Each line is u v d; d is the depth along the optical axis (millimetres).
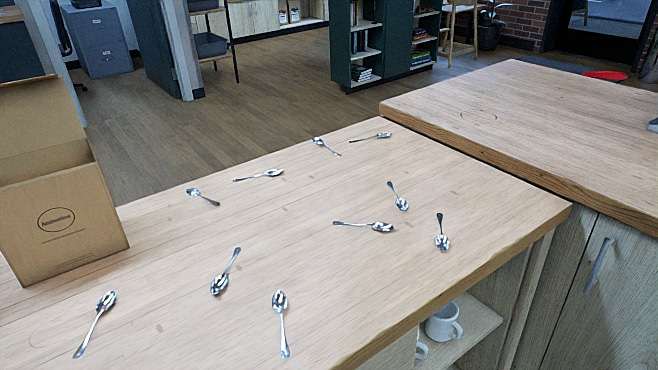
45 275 830
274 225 959
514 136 1180
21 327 739
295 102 3948
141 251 899
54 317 755
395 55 4133
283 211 1003
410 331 806
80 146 880
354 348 679
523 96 1428
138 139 3391
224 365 662
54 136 852
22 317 758
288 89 4253
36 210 769
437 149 1237
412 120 1331
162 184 2795
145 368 662
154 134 3460
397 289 782
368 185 1086
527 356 1306
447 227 931
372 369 779
